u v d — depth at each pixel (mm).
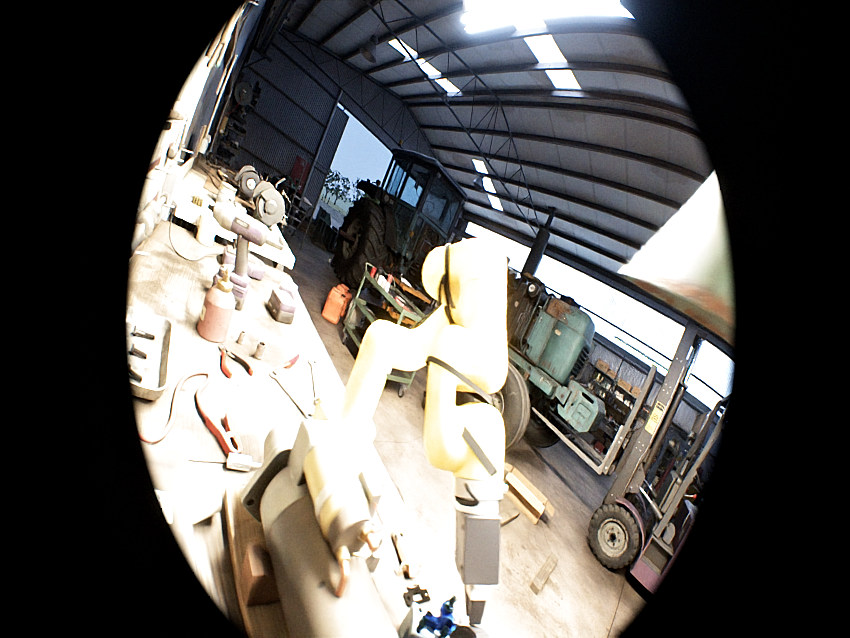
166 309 657
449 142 13469
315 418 640
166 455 229
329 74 10805
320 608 252
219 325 691
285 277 1476
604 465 3000
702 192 88
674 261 76
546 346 3983
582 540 3028
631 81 5151
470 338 403
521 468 3844
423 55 8211
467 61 7771
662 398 2851
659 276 79
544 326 4061
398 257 7163
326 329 3911
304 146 11231
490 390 415
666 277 76
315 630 239
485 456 372
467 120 11181
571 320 3833
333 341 3720
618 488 2979
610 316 11281
